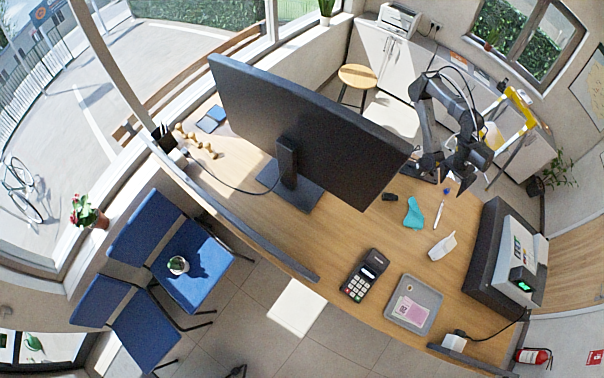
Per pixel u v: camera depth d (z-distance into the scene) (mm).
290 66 1588
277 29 1327
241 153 845
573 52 662
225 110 645
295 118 468
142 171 956
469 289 570
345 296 624
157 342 844
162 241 1310
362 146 409
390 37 1799
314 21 1621
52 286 527
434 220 741
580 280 689
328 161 525
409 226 720
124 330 835
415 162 842
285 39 1475
